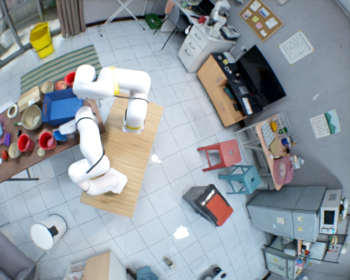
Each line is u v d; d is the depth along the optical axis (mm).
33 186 1131
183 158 1803
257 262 1894
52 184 1234
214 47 1599
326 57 689
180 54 1997
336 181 961
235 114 1851
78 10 1255
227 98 1862
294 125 1410
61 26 1262
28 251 860
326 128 1005
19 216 952
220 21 1209
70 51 1541
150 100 1811
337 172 942
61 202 1232
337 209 711
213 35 1410
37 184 1158
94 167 476
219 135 2055
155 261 1419
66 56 1511
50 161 1273
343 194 848
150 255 1422
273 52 1244
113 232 1359
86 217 1298
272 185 1776
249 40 1430
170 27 2098
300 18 687
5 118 594
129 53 1851
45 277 827
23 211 998
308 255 1338
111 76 455
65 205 1242
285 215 1295
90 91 438
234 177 1641
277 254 1607
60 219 1130
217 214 1255
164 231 1545
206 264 1604
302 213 1061
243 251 1835
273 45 1191
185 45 1806
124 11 1755
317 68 854
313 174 1295
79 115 505
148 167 1643
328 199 914
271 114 1674
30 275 506
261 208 1666
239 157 1541
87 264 1006
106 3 1415
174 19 1527
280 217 1375
